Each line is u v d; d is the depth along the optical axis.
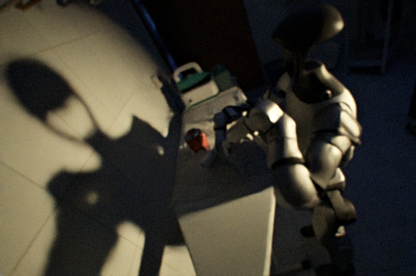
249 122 0.437
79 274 0.460
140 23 1.520
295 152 0.371
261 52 2.950
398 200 1.206
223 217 0.600
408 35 2.134
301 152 0.632
